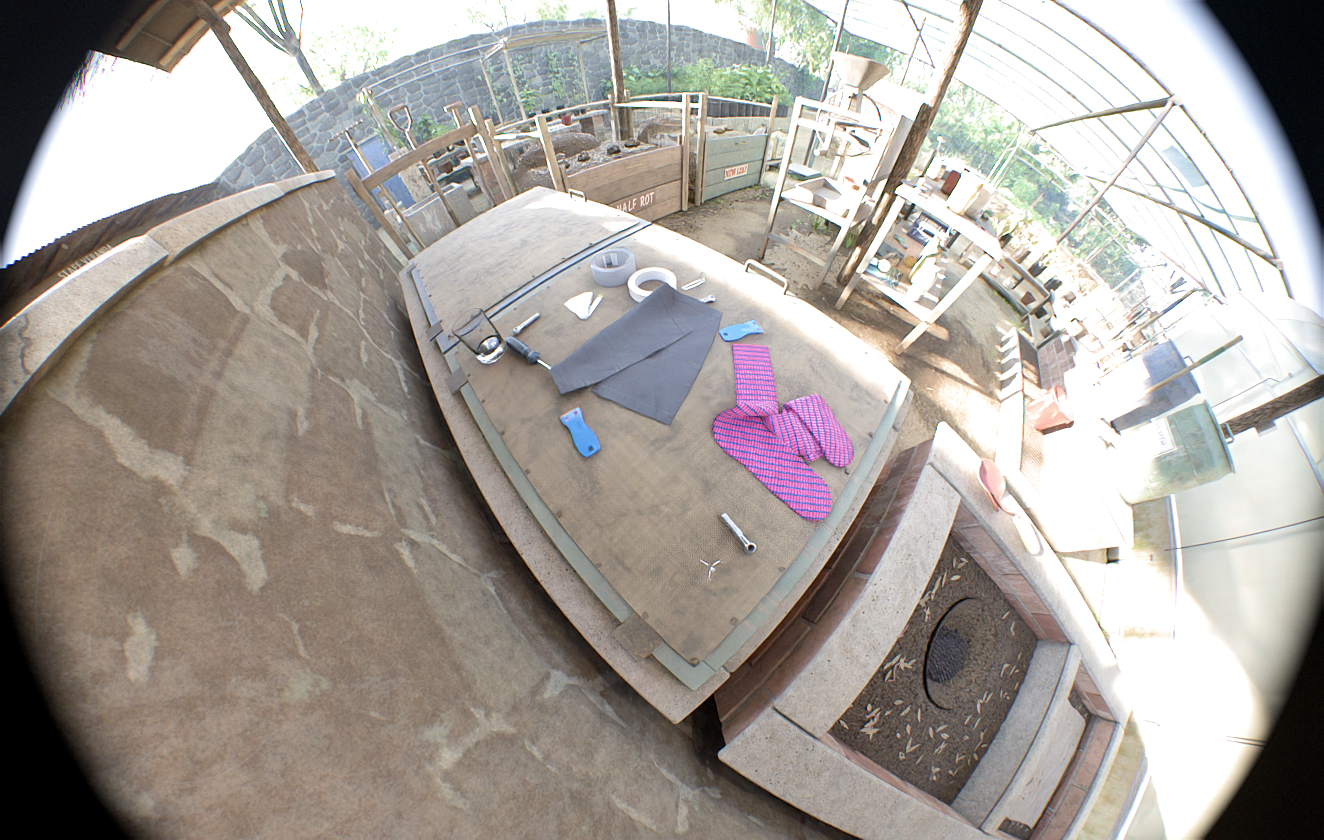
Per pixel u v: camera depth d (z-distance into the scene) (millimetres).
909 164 752
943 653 364
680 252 652
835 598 410
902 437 1083
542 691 269
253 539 84
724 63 4481
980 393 1174
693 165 1779
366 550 203
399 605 194
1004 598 353
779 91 3431
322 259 391
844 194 1313
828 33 3552
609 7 755
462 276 677
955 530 439
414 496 369
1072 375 740
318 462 198
